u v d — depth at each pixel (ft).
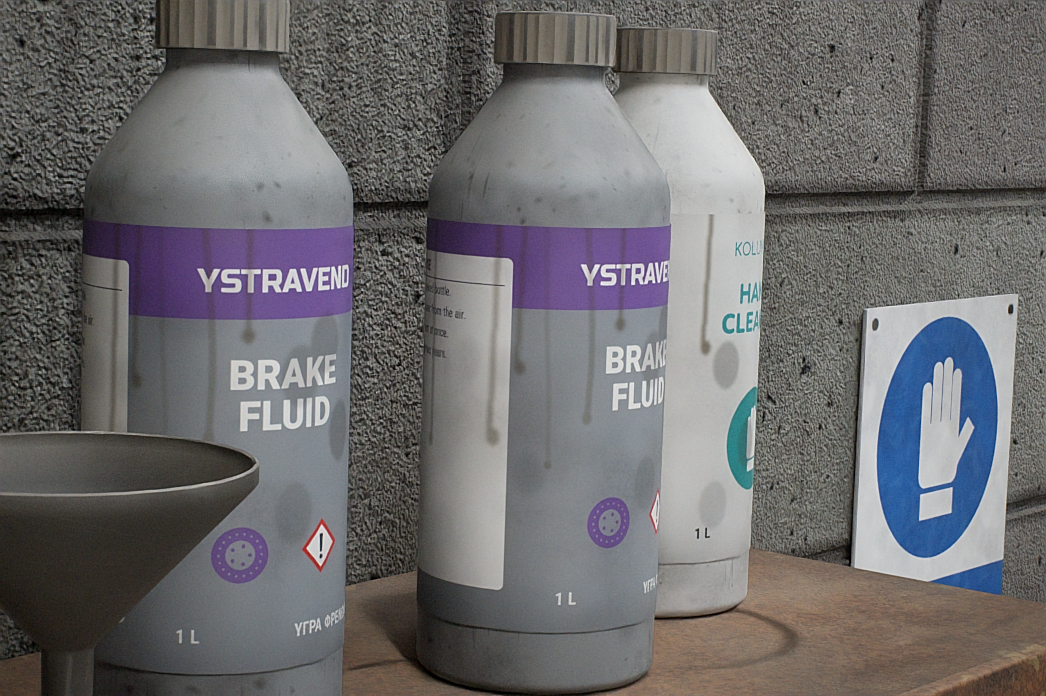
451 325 2.430
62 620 1.835
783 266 3.747
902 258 4.058
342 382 2.274
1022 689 2.692
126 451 2.035
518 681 2.428
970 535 4.338
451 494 2.445
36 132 2.503
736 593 2.876
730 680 2.535
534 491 2.401
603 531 2.426
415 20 2.975
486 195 2.386
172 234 2.154
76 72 2.539
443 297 2.440
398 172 2.978
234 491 1.820
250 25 2.212
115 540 1.761
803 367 3.828
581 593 2.423
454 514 2.443
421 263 3.030
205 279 2.156
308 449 2.226
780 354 3.766
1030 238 4.451
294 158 2.198
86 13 2.542
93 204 2.215
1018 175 4.386
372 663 2.559
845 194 3.891
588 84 2.447
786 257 3.751
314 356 2.220
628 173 2.406
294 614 2.235
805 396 3.842
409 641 2.667
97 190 2.207
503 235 2.379
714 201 2.767
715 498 2.820
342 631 2.329
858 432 3.974
